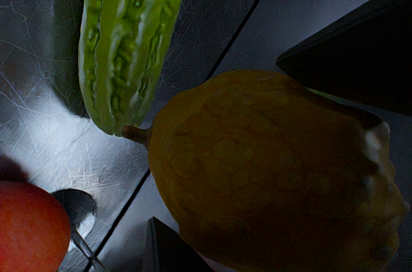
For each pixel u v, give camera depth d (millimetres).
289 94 69
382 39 55
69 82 212
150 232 79
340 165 60
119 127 198
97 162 254
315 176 60
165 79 270
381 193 62
